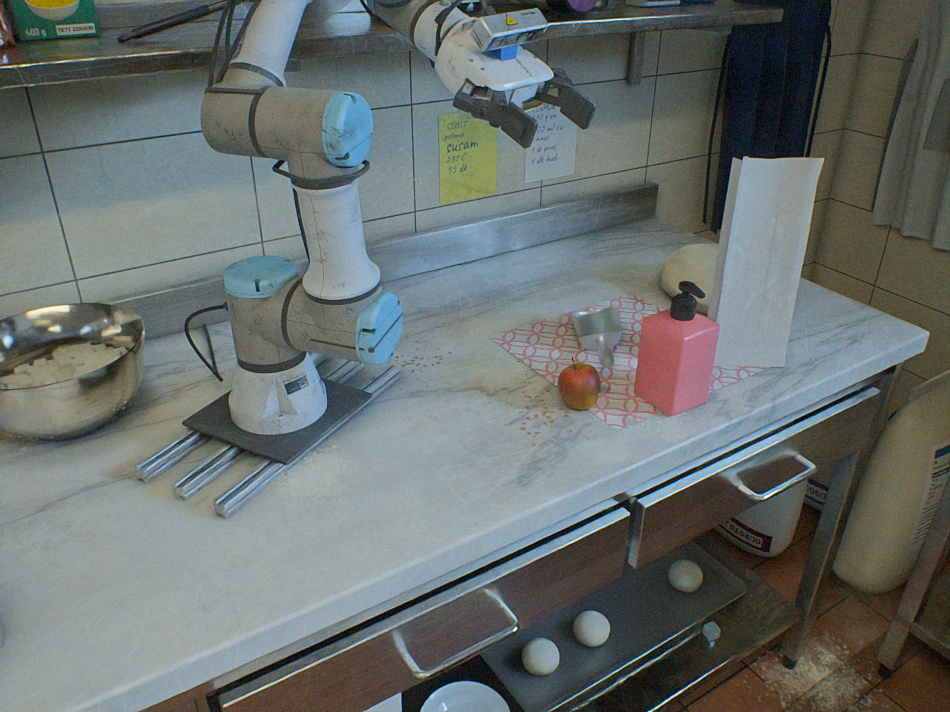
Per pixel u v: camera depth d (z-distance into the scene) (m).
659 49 1.633
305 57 0.961
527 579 0.980
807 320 1.349
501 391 1.139
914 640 1.819
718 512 1.184
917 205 1.967
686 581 1.670
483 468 0.979
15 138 1.063
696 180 1.869
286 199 1.321
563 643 1.567
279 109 0.768
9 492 0.928
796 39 1.829
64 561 0.829
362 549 0.851
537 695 1.460
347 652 0.851
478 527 0.884
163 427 1.052
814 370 1.198
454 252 1.536
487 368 1.197
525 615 1.012
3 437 1.027
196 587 0.800
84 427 0.992
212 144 0.815
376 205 1.421
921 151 1.907
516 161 1.552
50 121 1.079
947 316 2.007
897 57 1.940
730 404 1.112
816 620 1.874
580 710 1.435
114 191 1.164
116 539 0.860
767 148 1.903
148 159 1.172
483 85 0.805
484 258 1.584
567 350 1.246
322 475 0.963
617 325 1.260
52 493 0.928
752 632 1.595
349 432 1.045
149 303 1.244
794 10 1.800
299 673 0.824
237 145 0.803
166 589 0.797
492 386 1.151
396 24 0.894
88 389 0.954
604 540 1.040
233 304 0.934
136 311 1.237
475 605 0.943
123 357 0.981
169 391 1.132
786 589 1.963
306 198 0.814
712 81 1.759
